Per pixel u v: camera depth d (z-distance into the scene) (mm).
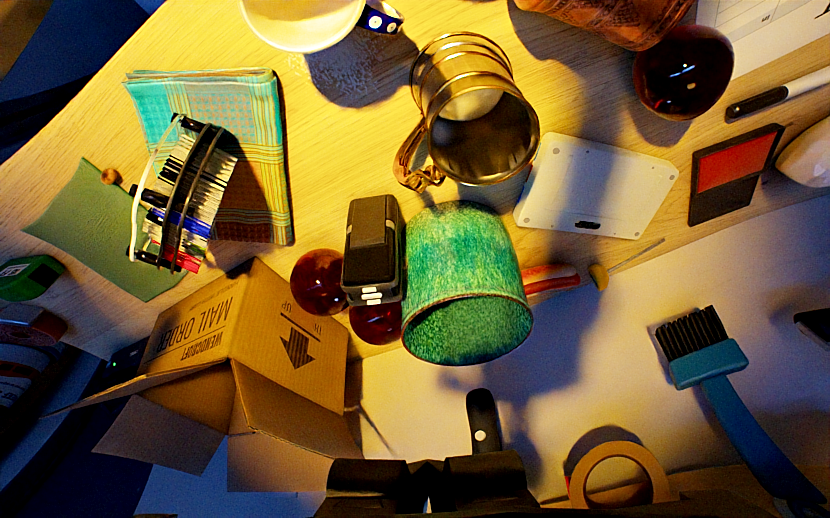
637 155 402
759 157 395
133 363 626
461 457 94
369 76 345
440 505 123
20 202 417
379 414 642
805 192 459
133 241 305
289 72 335
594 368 511
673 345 405
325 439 433
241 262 525
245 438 615
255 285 491
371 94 359
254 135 367
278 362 474
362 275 368
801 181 377
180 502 718
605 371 499
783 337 393
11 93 1115
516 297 374
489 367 600
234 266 530
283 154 392
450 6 296
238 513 631
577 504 345
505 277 388
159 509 736
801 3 293
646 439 410
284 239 474
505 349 452
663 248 539
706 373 362
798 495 287
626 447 354
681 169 427
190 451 588
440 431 570
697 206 470
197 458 598
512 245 447
